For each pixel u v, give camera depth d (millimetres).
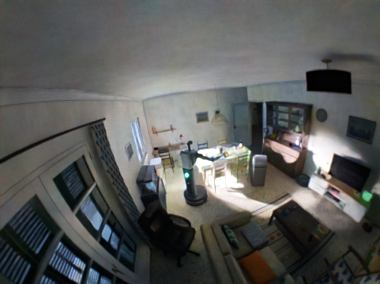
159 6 261
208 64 1116
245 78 2373
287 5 214
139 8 248
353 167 1237
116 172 1374
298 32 371
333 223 1247
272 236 1654
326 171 2065
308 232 1144
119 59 598
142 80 1337
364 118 1005
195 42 591
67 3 111
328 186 1820
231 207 2602
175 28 418
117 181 1368
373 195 751
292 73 1575
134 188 2109
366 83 793
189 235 1608
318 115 2146
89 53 402
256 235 1398
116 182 1334
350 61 457
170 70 1156
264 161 2848
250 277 885
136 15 278
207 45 648
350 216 1102
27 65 202
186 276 1323
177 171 4522
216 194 3113
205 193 2867
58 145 649
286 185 2753
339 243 854
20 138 324
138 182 2162
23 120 347
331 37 293
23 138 346
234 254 1279
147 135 4461
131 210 1496
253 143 5777
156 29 399
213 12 323
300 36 405
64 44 252
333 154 1735
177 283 1215
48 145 549
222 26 428
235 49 730
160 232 1618
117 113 1984
